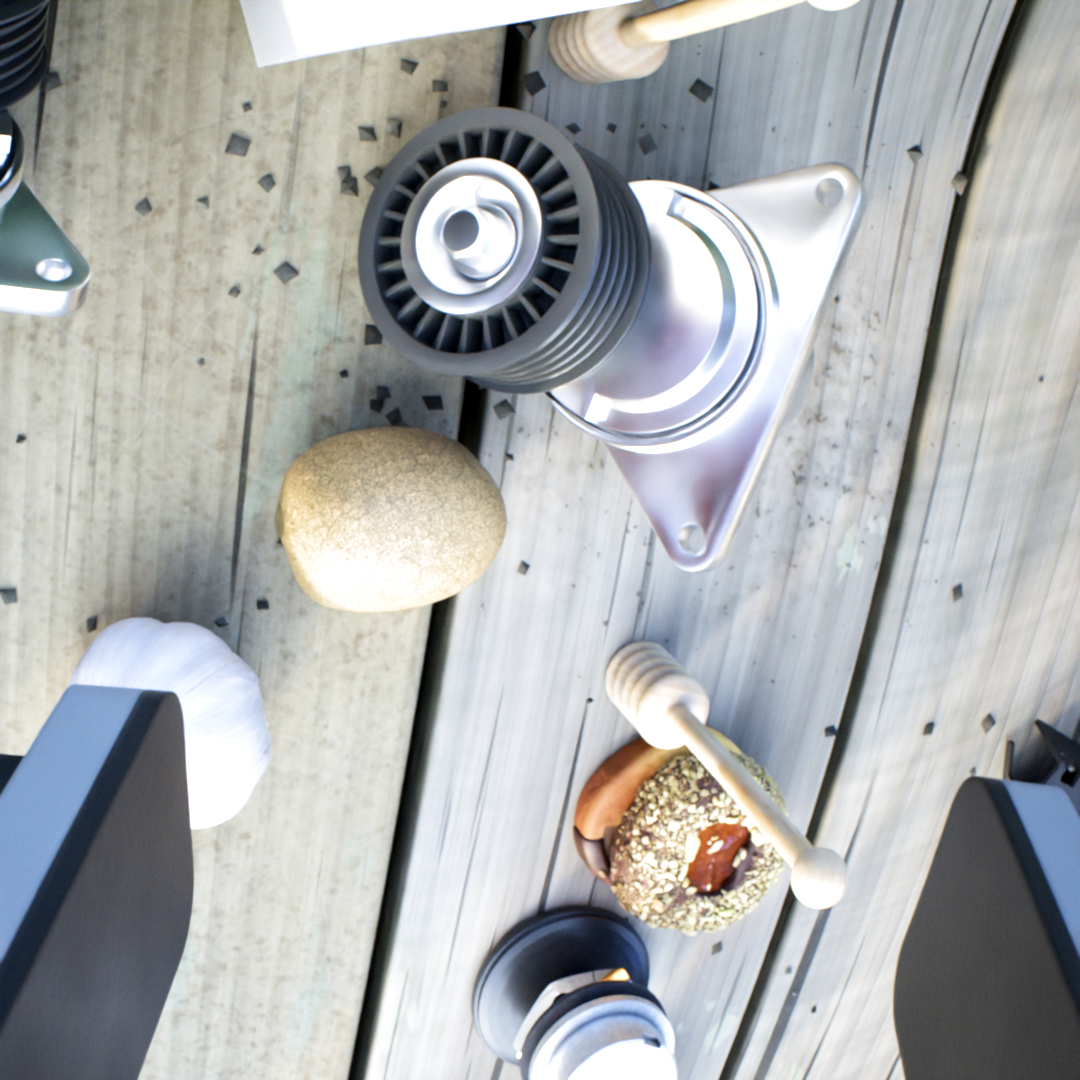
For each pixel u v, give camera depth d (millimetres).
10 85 206
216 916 346
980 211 264
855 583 314
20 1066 60
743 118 251
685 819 309
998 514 307
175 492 289
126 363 273
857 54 244
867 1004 390
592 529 301
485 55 243
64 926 65
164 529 293
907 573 314
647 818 313
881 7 239
